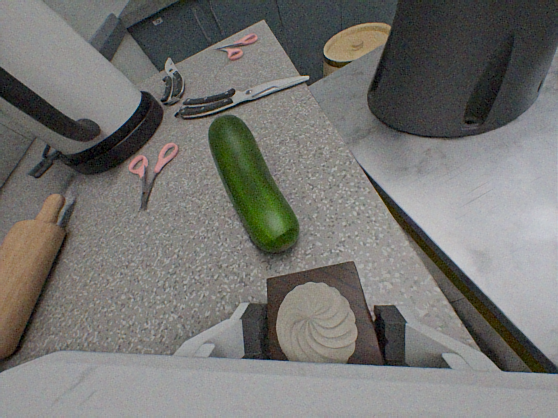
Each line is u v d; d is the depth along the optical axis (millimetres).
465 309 817
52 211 250
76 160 302
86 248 234
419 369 53
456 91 247
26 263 206
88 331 179
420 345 78
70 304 200
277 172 207
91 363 59
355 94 386
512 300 187
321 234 162
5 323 182
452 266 219
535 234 206
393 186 274
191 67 411
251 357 134
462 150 271
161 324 163
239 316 94
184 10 1040
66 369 58
